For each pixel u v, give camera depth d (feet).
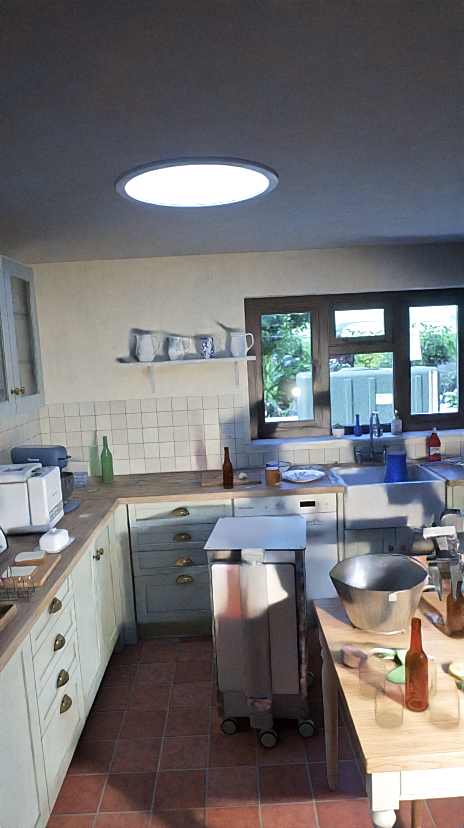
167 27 3.480
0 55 3.688
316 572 10.874
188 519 10.694
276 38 3.673
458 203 8.513
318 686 9.315
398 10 3.418
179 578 10.789
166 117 4.841
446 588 7.177
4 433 10.385
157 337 11.640
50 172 6.112
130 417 12.346
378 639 5.955
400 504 10.644
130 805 7.029
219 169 6.263
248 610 7.556
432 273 12.075
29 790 5.902
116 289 12.042
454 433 12.391
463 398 12.967
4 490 8.407
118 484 11.581
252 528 8.680
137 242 10.269
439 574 5.396
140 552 10.761
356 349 12.741
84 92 4.290
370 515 10.666
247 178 6.653
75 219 8.284
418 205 8.523
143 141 5.366
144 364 11.511
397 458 11.435
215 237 10.197
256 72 4.123
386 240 11.389
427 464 11.761
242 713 8.177
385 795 4.346
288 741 8.045
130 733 8.391
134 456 12.450
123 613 10.913
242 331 12.178
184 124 5.014
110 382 12.276
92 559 8.917
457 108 4.950
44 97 4.332
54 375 12.245
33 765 6.053
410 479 12.130
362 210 8.676
